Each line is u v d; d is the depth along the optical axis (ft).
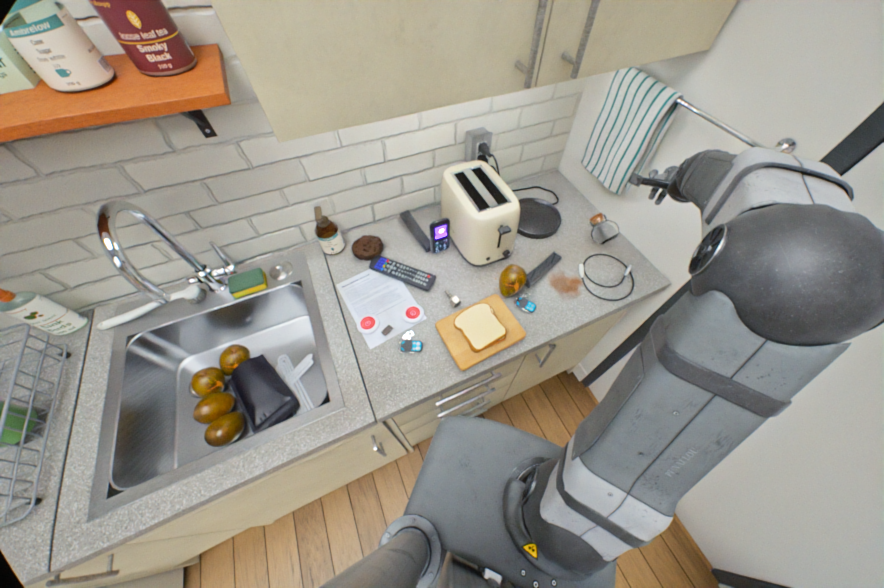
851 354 2.233
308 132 1.529
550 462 1.332
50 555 1.949
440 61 1.540
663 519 0.903
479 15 1.462
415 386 2.553
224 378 2.944
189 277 2.816
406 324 2.857
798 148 2.087
